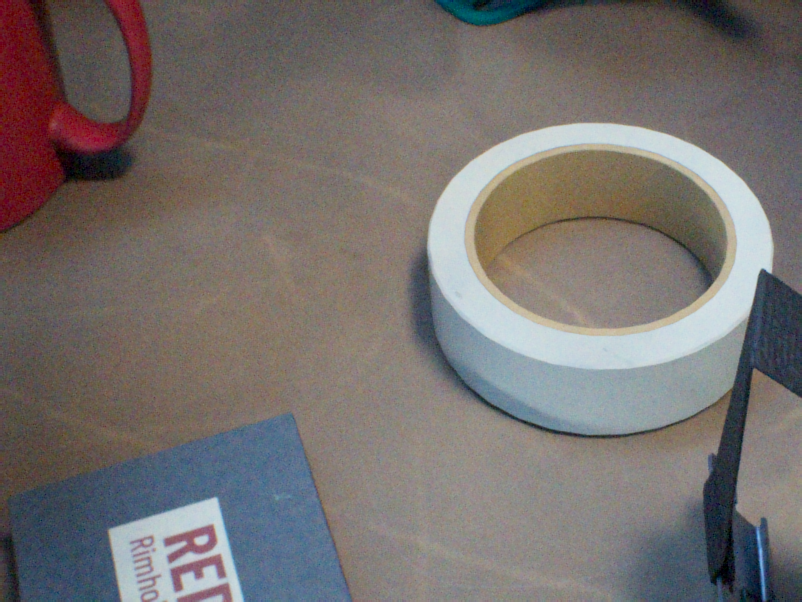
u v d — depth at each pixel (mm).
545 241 437
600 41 520
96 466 363
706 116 489
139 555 321
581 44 518
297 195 448
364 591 341
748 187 462
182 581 317
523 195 429
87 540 323
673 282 427
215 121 475
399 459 372
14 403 377
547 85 498
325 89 491
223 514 332
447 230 399
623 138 434
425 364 397
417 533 355
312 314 409
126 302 409
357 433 378
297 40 513
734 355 386
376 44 512
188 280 417
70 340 396
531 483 369
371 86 493
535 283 424
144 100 427
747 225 407
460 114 483
